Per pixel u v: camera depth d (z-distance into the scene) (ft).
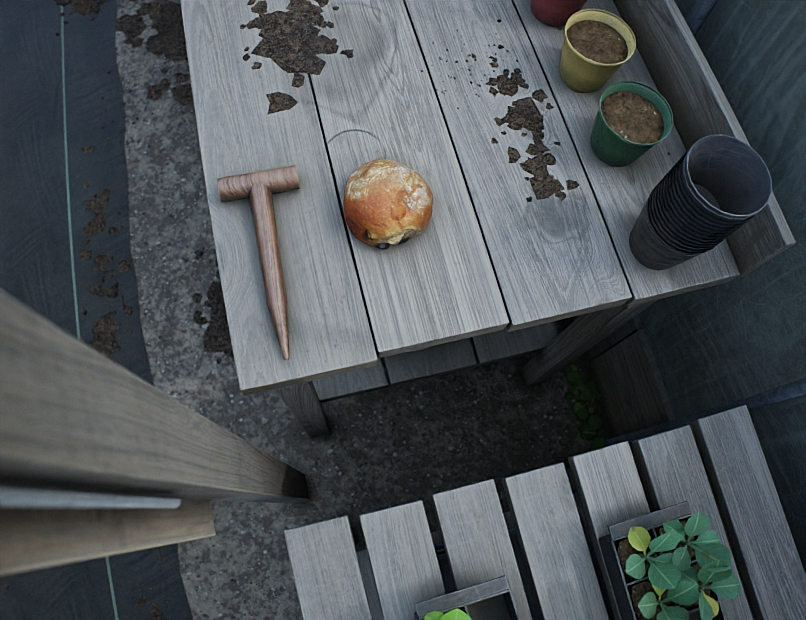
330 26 2.660
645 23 2.622
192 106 5.537
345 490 4.560
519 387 4.873
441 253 2.345
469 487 2.334
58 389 0.777
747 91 2.792
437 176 2.448
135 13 5.863
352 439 4.682
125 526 1.226
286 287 2.272
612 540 2.156
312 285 2.279
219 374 4.783
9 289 4.897
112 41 5.736
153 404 1.199
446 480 4.620
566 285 2.331
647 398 4.079
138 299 4.937
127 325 4.859
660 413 3.940
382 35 2.660
